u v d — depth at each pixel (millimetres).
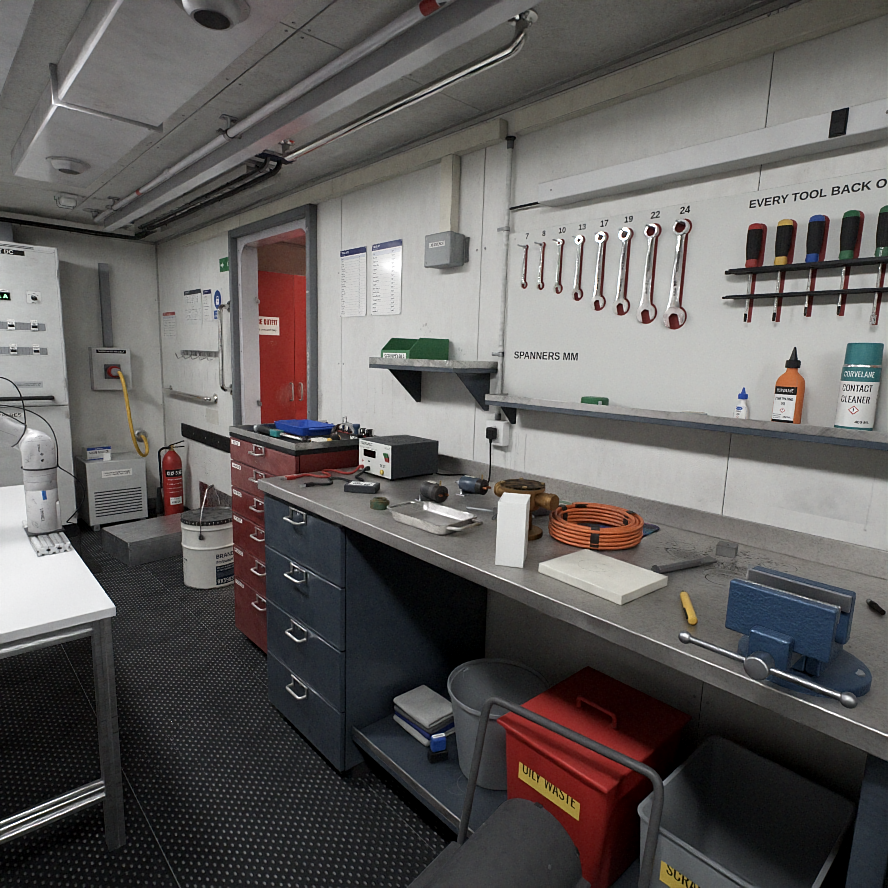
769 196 1354
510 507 1241
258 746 2024
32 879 1497
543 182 1753
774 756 1472
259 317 3971
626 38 1505
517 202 1929
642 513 1668
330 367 2884
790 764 1445
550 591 1135
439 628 2032
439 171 2190
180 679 2417
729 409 1462
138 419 4780
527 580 1187
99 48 1435
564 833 1118
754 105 1378
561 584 1171
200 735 2072
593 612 1046
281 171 2717
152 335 4762
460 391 2208
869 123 1158
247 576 2599
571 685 1558
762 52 1341
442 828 1698
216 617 2983
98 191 3175
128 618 2943
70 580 1627
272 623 2103
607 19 1423
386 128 2158
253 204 3335
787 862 1281
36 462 1879
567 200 1736
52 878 1501
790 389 1283
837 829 1208
